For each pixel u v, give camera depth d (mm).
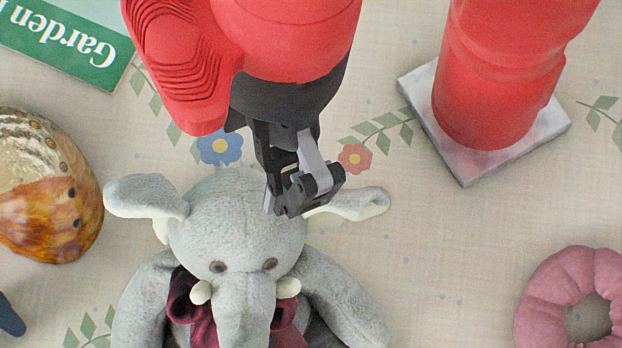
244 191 900
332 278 990
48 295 1066
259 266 896
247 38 615
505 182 1099
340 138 1108
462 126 1055
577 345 1036
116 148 1107
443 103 1052
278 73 634
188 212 892
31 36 1133
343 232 1083
